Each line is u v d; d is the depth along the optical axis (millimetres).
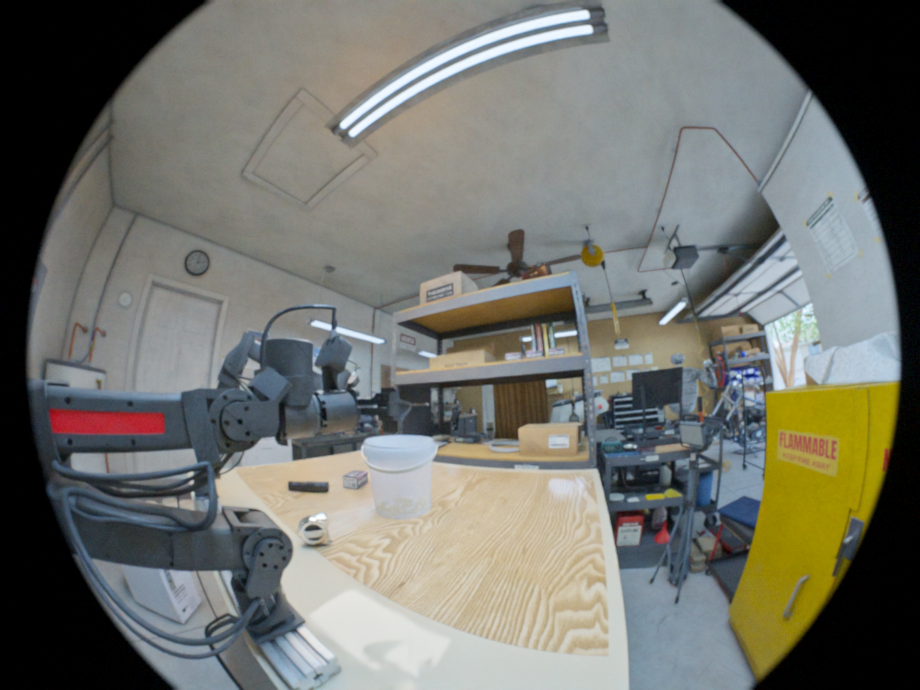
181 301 1261
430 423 1981
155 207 737
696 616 382
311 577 243
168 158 491
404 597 240
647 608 589
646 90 571
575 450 1039
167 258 1049
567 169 1303
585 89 694
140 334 875
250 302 1939
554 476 779
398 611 210
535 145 1140
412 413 1773
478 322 1891
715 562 596
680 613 454
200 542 91
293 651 90
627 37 321
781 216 381
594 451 951
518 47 392
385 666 116
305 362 235
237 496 441
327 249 2109
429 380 1416
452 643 159
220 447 137
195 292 1360
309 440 2017
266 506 442
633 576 867
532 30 325
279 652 82
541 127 1000
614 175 1268
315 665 83
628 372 4202
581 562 291
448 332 2124
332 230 1845
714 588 469
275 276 2214
